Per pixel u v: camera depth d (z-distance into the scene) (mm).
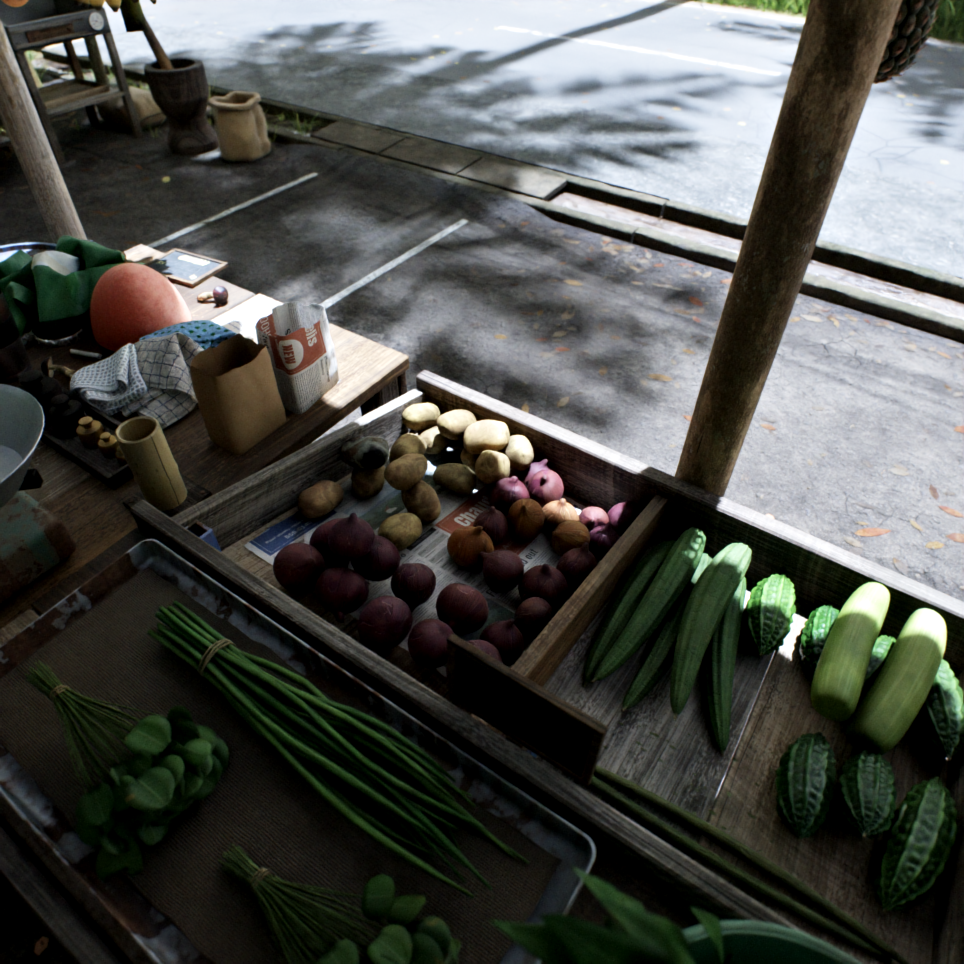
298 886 497
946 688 793
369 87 4968
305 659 671
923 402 2462
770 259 757
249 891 515
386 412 1118
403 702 633
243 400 965
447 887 520
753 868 652
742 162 3969
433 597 896
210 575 750
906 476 2182
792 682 853
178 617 662
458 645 575
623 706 771
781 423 2364
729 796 712
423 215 3540
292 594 871
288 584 840
